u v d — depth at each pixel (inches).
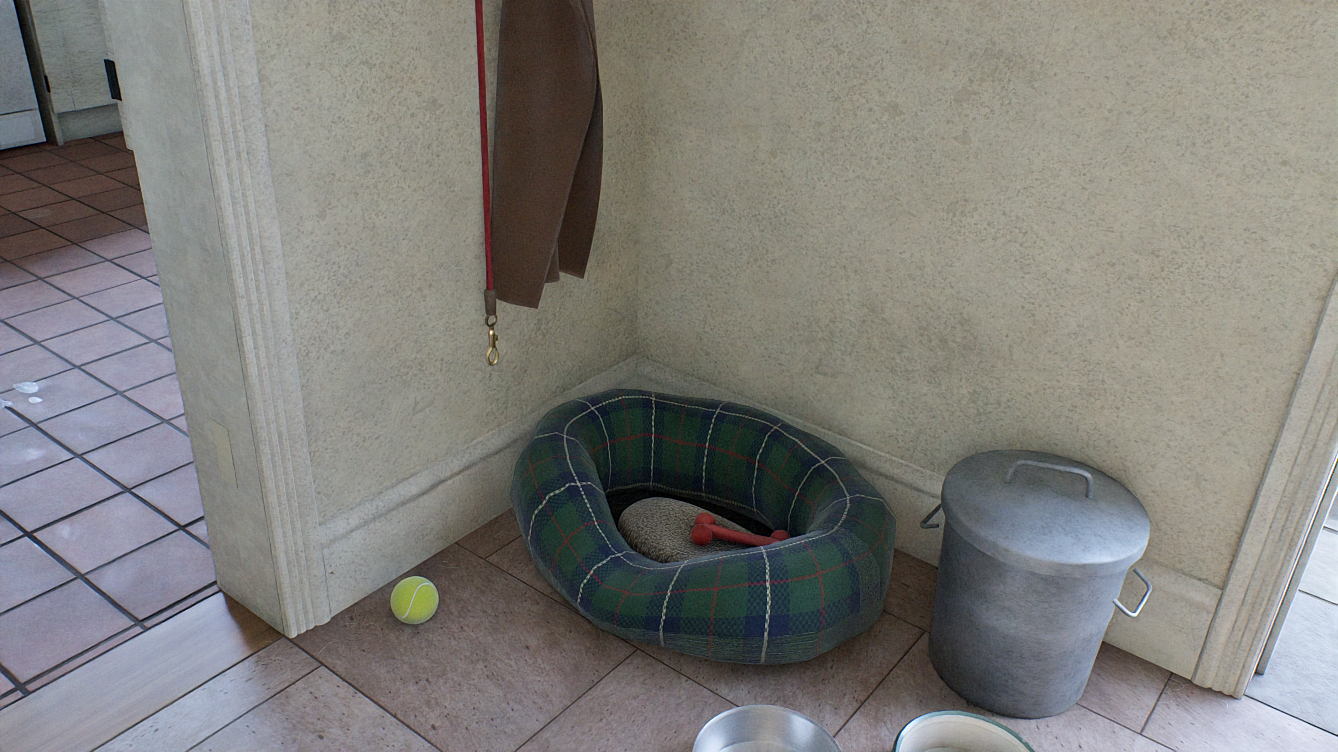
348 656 58.12
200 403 55.60
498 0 56.96
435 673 57.27
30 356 86.12
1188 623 58.18
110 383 82.86
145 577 63.15
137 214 114.41
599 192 62.93
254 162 47.84
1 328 90.12
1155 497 57.53
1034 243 56.71
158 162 49.53
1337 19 45.38
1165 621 58.96
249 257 49.37
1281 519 53.33
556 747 53.21
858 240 63.14
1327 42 45.87
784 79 62.42
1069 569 50.55
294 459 55.06
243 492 56.17
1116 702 57.53
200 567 64.13
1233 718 56.89
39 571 63.26
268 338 51.49
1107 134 52.57
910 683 58.09
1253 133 48.73
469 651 58.82
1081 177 54.04
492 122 59.38
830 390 68.20
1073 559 50.53
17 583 62.26
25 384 82.03
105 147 134.03
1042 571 50.85
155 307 94.92
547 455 63.71
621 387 76.47
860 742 54.31
